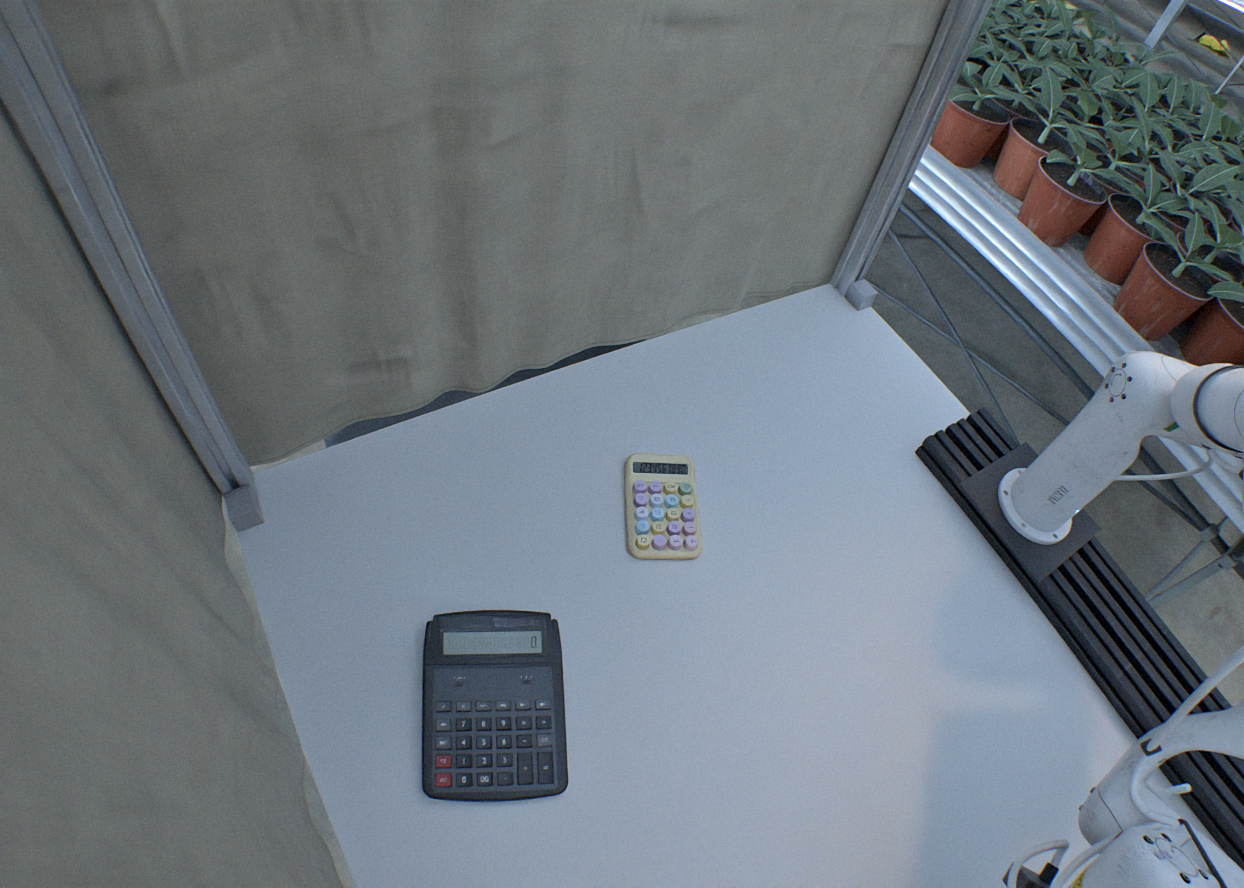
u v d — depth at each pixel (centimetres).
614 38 65.3
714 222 96.1
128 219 51.4
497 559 83.3
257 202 59.6
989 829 69.3
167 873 28.2
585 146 74.7
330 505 84.4
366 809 64.3
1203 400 58.1
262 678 65.3
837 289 122.1
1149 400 67.2
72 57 41.9
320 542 81.3
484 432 94.0
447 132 65.4
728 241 101.1
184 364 62.6
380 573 80.1
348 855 61.3
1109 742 76.6
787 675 78.8
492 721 69.8
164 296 59.6
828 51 79.8
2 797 19.9
